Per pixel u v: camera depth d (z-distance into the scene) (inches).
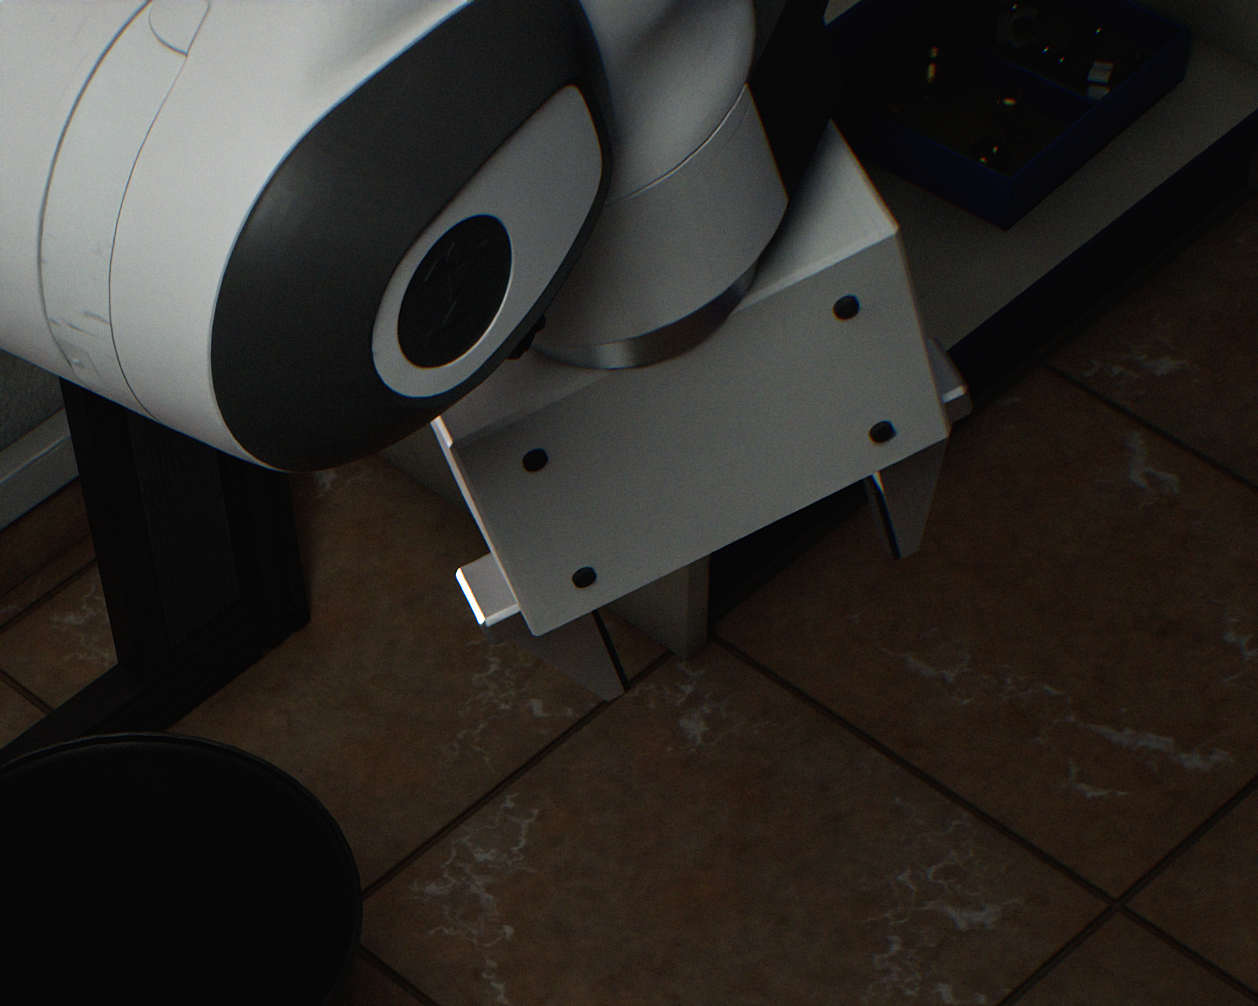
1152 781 91.09
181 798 81.04
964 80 100.82
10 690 95.97
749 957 88.76
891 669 94.01
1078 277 97.79
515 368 34.88
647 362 34.38
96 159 28.83
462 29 28.58
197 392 29.08
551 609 37.09
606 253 32.29
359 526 98.60
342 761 93.59
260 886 81.94
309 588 97.36
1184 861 89.48
